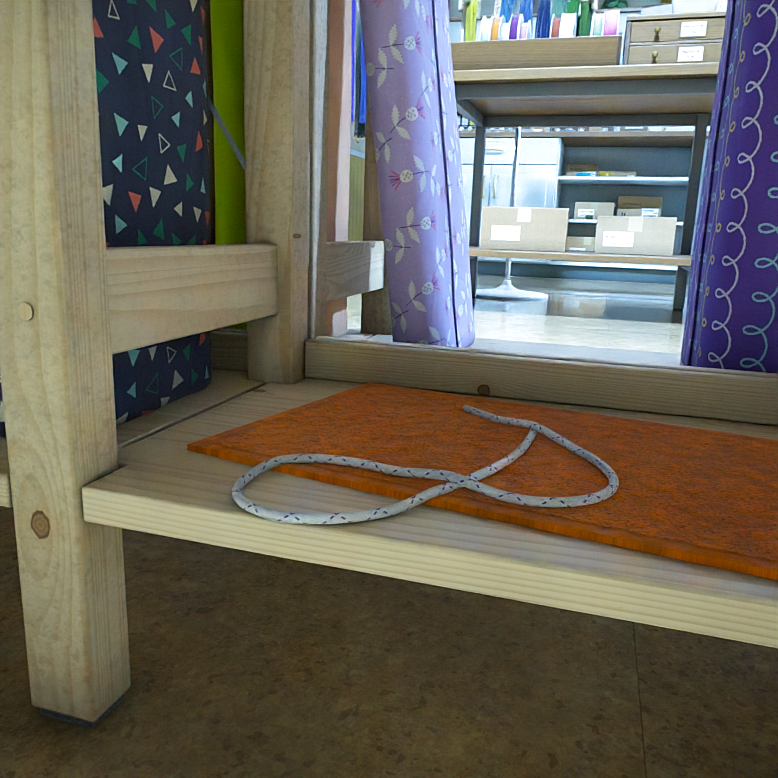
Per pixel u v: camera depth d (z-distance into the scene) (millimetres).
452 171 712
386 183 644
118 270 390
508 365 566
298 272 593
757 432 497
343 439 435
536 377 561
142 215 464
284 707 415
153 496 346
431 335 664
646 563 293
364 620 509
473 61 2165
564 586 288
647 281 4295
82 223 340
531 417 501
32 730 389
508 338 1878
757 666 470
